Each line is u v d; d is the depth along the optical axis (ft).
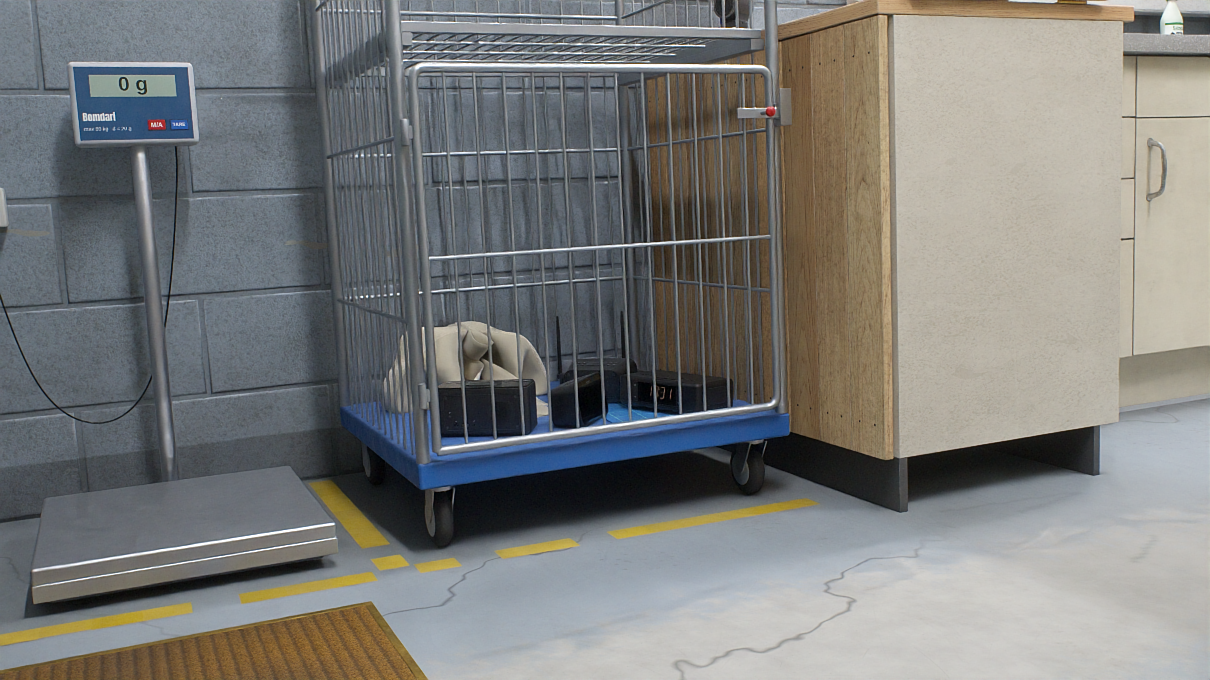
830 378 6.952
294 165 7.865
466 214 8.188
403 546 6.403
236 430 7.875
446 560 6.108
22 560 6.474
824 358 6.991
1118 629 4.760
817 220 6.922
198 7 7.512
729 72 6.507
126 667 4.836
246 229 7.773
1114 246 7.112
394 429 7.018
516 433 6.629
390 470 8.291
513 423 6.618
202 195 7.645
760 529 6.412
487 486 7.685
